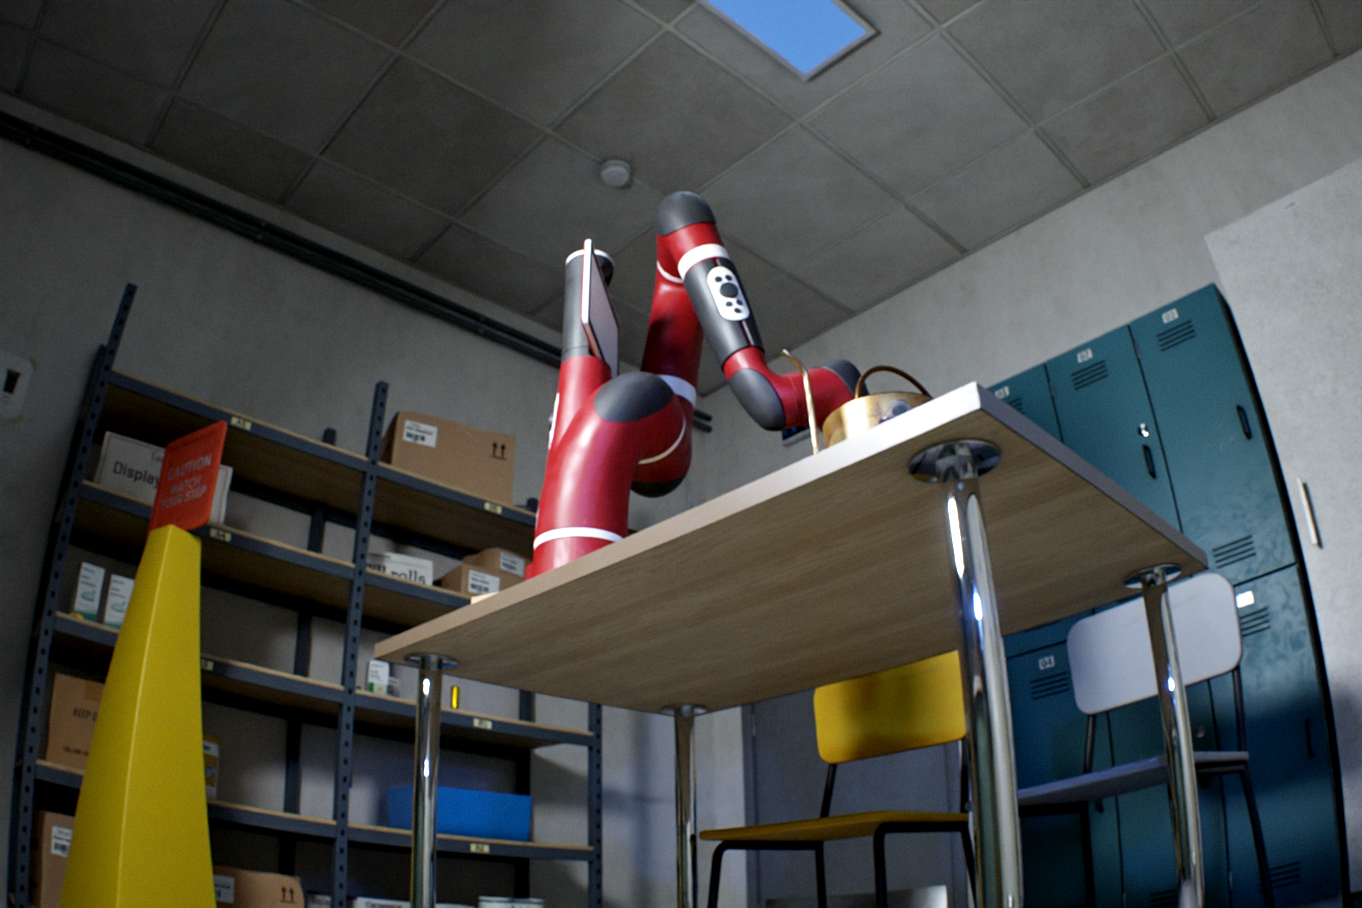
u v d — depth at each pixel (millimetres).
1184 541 1132
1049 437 870
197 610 1839
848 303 4007
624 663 1496
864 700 1990
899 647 1457
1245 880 1758
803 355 4262
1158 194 3062
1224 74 2694
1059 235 3372
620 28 2699
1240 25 2485
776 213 3491
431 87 2879
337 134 3035
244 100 2840
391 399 3440
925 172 3271
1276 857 1719
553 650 1424
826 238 3621
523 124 3056
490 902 2626
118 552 2486
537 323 4105
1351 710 1714
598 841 2813
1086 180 3261
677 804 1727
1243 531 2080
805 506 950
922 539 1041
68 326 2602
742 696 1736
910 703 1908
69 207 2707
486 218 3484
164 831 1543
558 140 3137
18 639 2183
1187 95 2810
